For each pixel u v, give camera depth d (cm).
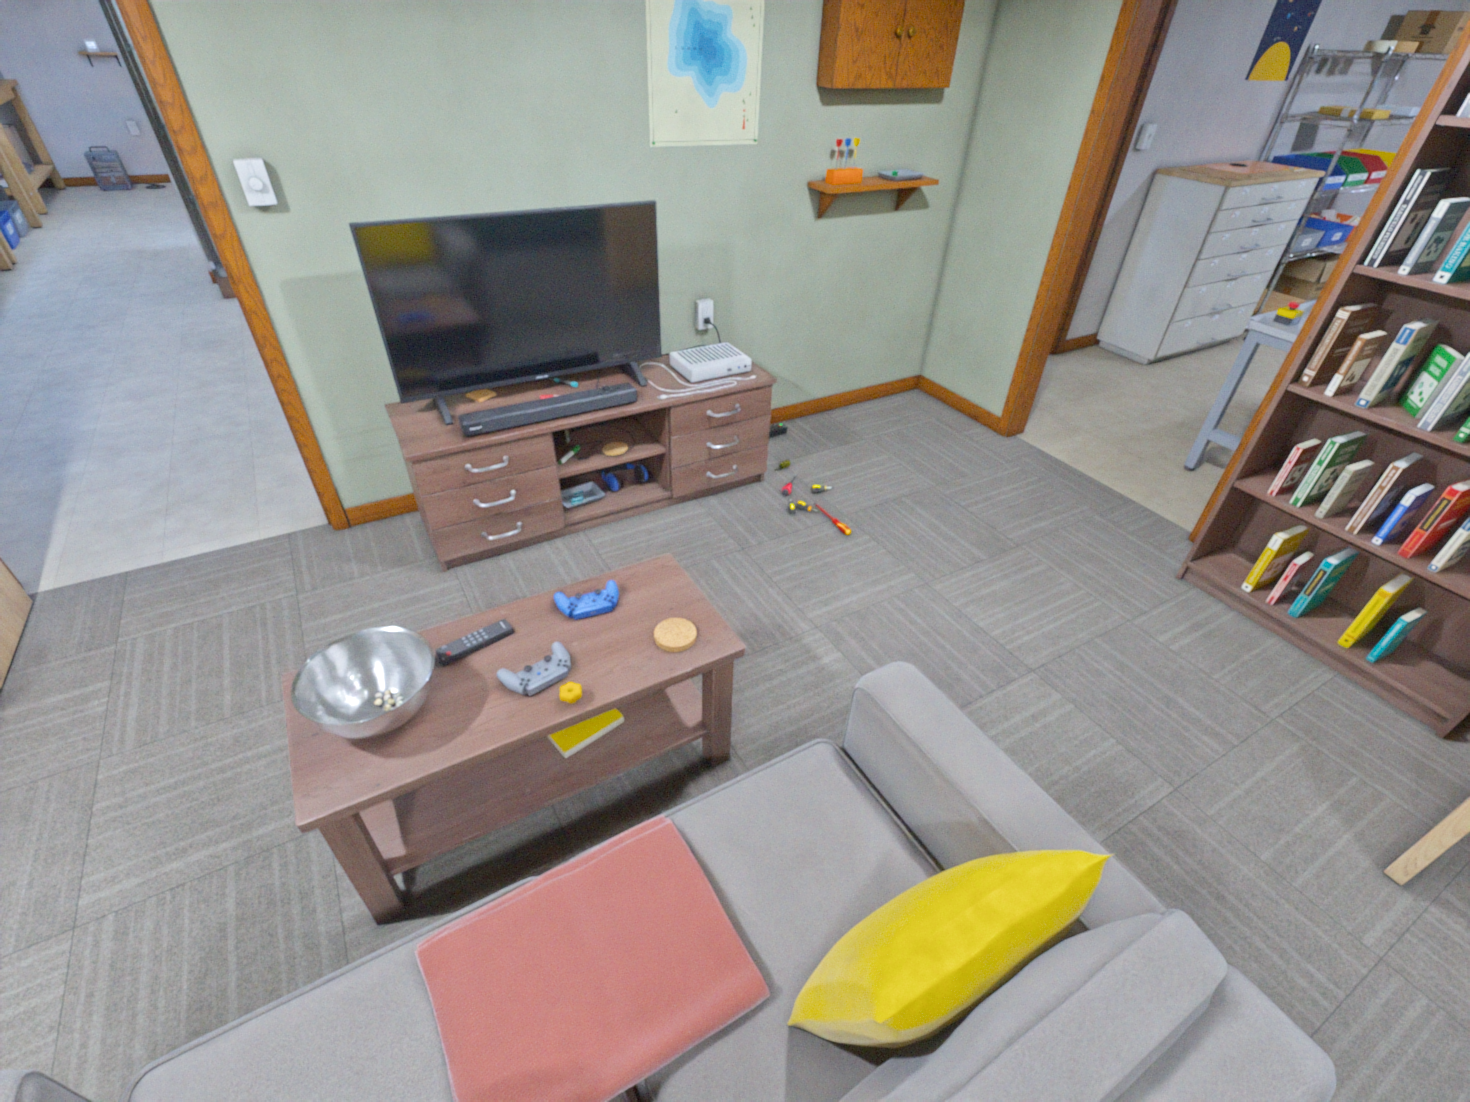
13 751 187.1
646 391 263.2
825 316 335.3
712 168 268.3
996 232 323.3
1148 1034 72.0
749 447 292.0
